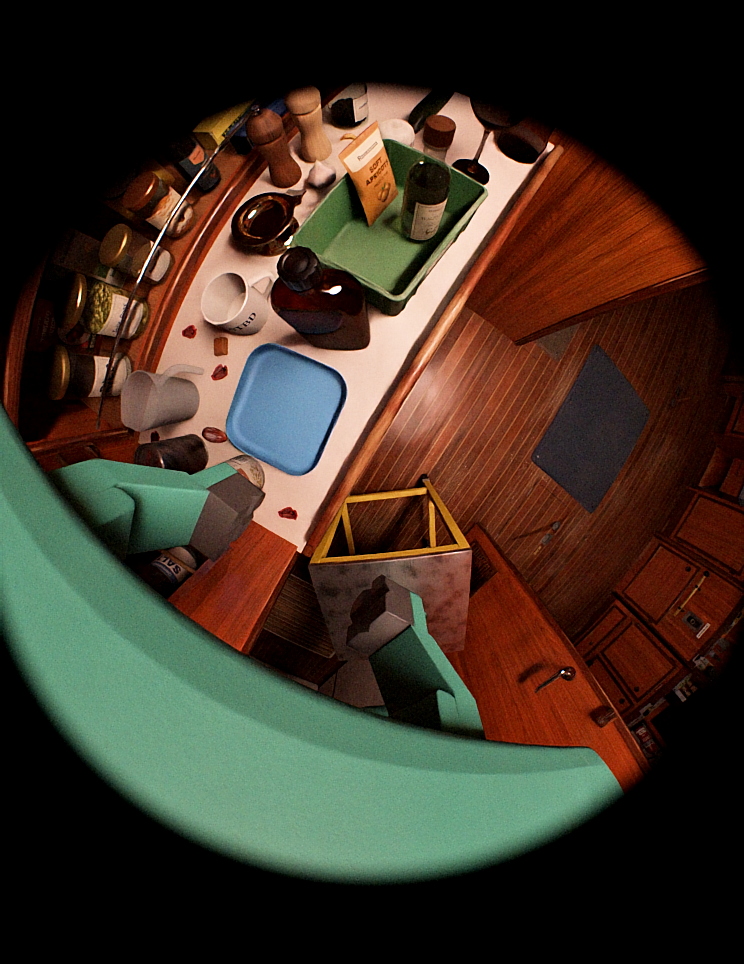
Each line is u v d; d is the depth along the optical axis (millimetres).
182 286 289
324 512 390
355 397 371
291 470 397
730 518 811
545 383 1145
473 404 1206
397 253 297
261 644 1814
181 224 242
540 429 1221
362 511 1402
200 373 363
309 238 250
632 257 301
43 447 192
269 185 256
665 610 1040
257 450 395
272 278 265
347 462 401
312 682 1955
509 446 1260
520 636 696
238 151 209
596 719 326
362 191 217
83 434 263
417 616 62
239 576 315
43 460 169
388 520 1412
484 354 1126
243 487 59
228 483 56
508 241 527
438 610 682
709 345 892
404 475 1332
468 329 1093
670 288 279
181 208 219
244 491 58
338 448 395
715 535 892
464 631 710
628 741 239
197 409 382
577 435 1212
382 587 67
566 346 1069
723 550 801
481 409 1211
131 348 334
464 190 213
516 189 241
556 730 390
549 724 416
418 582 652
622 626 1306
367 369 358
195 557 252
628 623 1273
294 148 228
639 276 328
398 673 53
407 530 1427
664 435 1158
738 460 847
